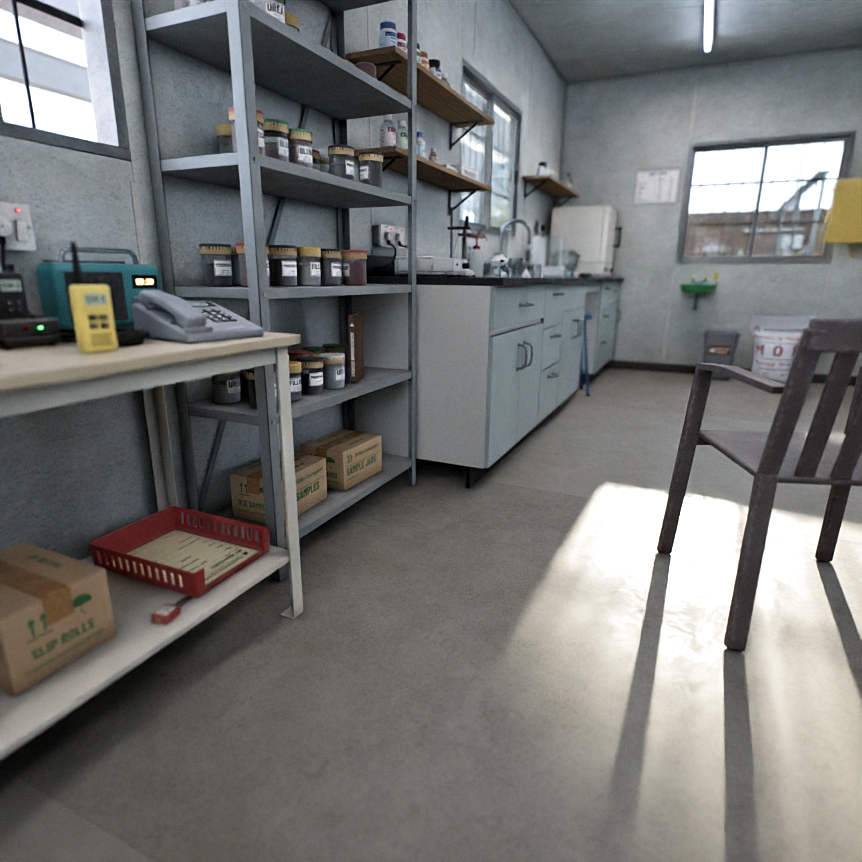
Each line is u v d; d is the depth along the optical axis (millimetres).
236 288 1460
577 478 2522
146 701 1185
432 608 1526
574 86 5146
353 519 2077
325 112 2067
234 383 1667
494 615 1498
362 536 1943
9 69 6118
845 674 1287
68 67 6660
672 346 5323
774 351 4736
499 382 2327
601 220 4827
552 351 3140
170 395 1632
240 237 1803
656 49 4390
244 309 1857
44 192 1258
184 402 1638
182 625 1147
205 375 1109
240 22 1269
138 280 1342
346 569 1724
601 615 1502
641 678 1268
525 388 2712
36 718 905
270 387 1510
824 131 4475
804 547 1894
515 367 2513
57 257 1301
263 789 986
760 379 1292
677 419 3591
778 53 4445
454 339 2253
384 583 1648
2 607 945
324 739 1093
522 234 4539
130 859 866
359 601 1556
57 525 1377
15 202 1208
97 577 1061
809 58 4407
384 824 925
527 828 921
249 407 1633
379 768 1030
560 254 4355
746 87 4617
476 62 3306
